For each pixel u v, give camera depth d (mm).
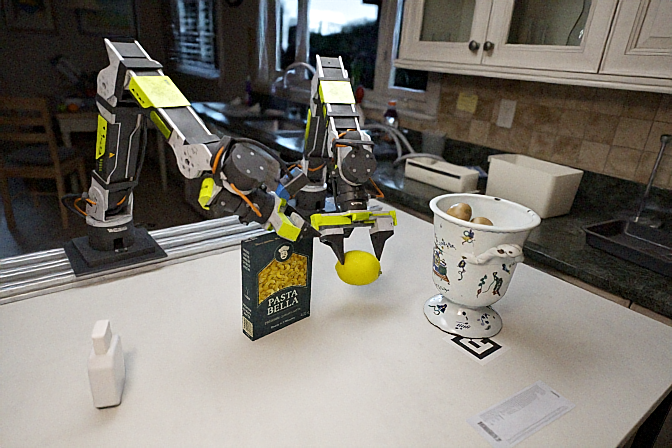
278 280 786
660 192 1497
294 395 677
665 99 1449
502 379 741
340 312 897
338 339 813
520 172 1463
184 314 858
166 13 5029
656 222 1428
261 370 724
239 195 711
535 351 818
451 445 609
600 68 1282
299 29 3126
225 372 715
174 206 3864
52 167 3166
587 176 1672
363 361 760
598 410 690
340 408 658
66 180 4344
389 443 606
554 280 1088
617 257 1180
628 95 1529
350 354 776
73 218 3480
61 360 720
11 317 818
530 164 1599
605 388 737
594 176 1653
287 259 784
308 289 849
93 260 933
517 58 1479
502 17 1491
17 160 3160
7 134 2994
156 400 652
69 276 909
